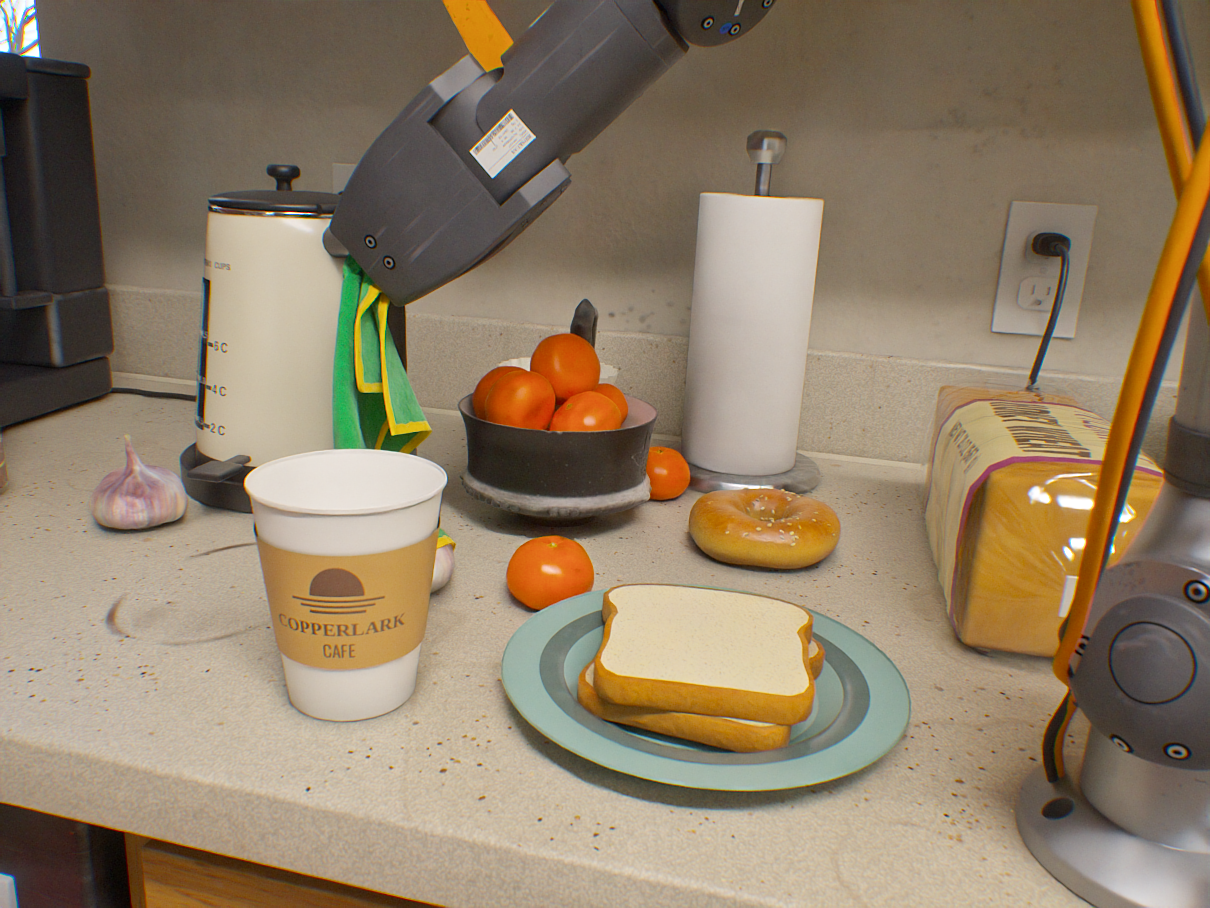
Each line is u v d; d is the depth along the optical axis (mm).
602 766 432
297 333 693
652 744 424
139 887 496
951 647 560
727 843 386
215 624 542
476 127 515
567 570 566
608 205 940
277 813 404
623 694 434
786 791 421
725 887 363
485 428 661
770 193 900
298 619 435
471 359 994
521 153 516
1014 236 855
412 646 461
